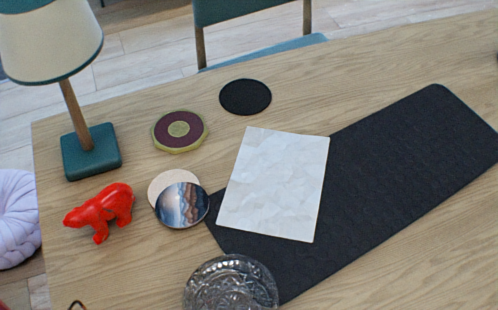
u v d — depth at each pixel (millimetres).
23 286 1456
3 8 531
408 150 802
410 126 837
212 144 825
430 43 999
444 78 925
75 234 716
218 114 870
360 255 680
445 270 662
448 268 664
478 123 840
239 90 906
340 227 711
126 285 662
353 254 681
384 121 846
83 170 768
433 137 820
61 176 788
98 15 2415
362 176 770
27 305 1413
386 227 708
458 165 779
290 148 812
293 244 695
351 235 701
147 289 658
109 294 653
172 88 918
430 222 715
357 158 793
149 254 694
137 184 775
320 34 1478
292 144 819
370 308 632
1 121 1940
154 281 666
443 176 765
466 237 695
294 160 793
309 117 861
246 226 715
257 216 726
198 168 793
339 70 941
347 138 822
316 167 783
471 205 732
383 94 896
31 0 536
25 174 1593
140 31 2302
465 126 835
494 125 842
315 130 841
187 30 2292
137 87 2040
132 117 871
